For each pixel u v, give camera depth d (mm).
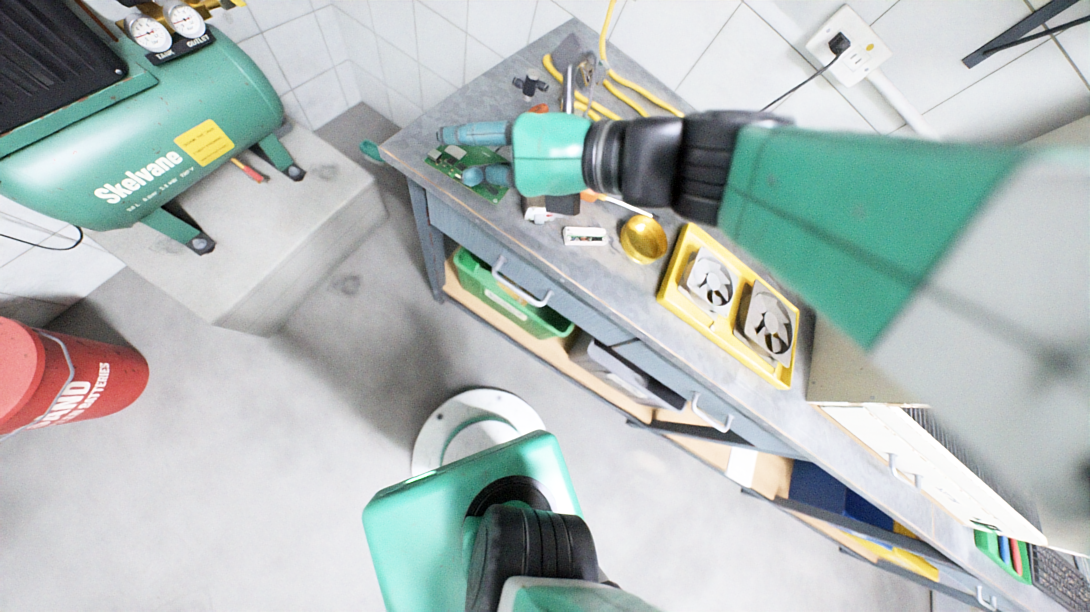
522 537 254
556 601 155
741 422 551
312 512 780
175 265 644
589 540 274
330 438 854
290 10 786
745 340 465
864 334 77
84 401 579
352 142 1164
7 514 559
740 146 135
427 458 892
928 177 60
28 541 560
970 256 53
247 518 723
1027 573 565
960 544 532
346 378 921
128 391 677
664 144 182
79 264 683
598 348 1069
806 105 529
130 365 684
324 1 849
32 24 303
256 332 798
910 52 401
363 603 752
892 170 68
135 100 435
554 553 251
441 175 380
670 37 556
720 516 1211
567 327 826
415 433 943
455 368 1051
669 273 440
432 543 335
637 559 1044
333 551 768
